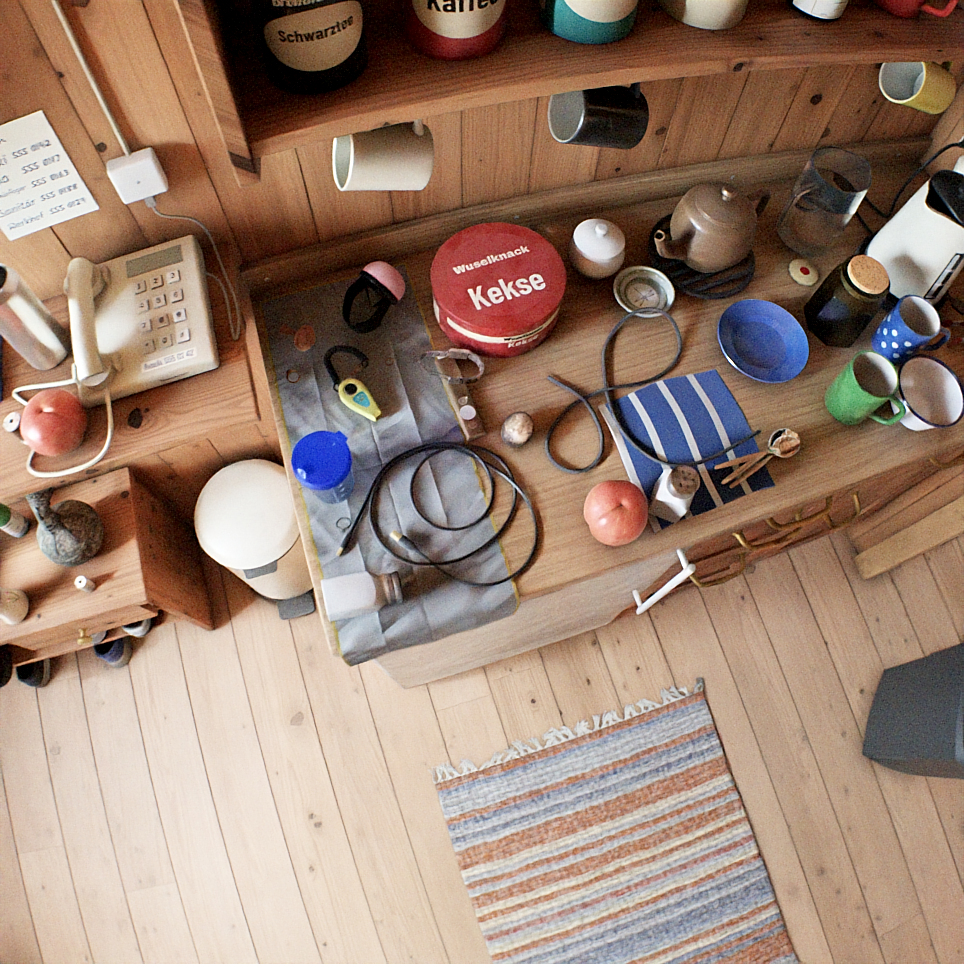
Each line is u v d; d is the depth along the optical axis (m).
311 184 0.914
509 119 0.917
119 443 0.834
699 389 1.022
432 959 1.481
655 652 1.769
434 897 1.536
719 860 1.575
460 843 1.581
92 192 0.786
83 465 0.816
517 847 1.581
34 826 1.534
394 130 0.712
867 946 1.492
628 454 0.980
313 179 0.907
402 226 1.040
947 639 1.793
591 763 1.659
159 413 0.850
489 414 0.996
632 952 1.491
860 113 1.090
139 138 0.743
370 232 1.035
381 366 1.018
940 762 1.353
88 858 1.517
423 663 1.324
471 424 0.976
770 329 1.062
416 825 1.598
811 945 1.497
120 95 0.681
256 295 1.059
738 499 0.962
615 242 1.026
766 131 1.080
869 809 1.624
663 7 0.666
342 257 1.049
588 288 1.081
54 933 1.437
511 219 1.093
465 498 0.949
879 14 0.704
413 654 1.177
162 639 1.733
